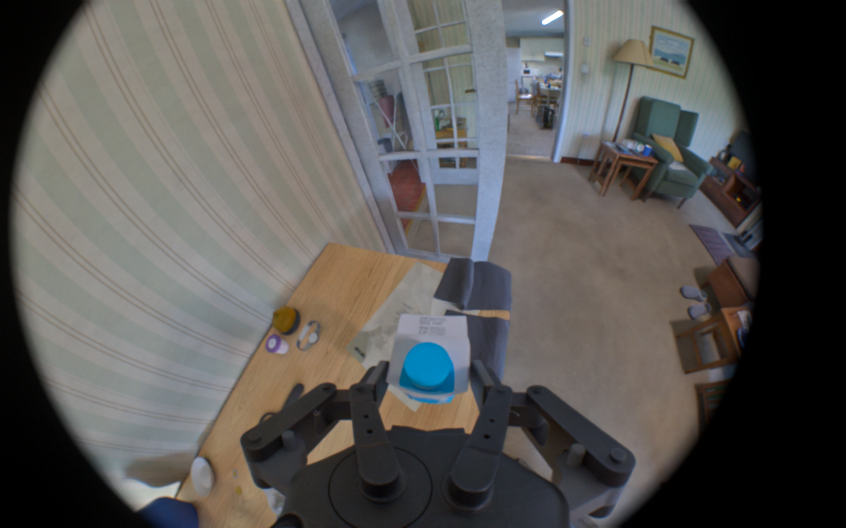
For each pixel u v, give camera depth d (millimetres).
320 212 637
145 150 168
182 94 200
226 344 338
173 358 210
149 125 162
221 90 271
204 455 159
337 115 617
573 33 727
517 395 60
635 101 732
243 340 384
